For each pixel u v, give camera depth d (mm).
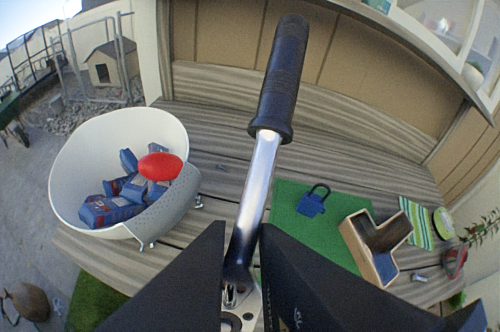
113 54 1947
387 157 550
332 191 407
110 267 222
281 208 360
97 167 271
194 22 418
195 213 326
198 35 450
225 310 80
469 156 502
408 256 303
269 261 73
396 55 371
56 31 1882
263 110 101
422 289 240
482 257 430
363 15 211
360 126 532
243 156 440
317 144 519
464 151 498
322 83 511
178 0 362
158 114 289
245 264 87
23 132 1044
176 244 280
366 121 513
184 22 418
